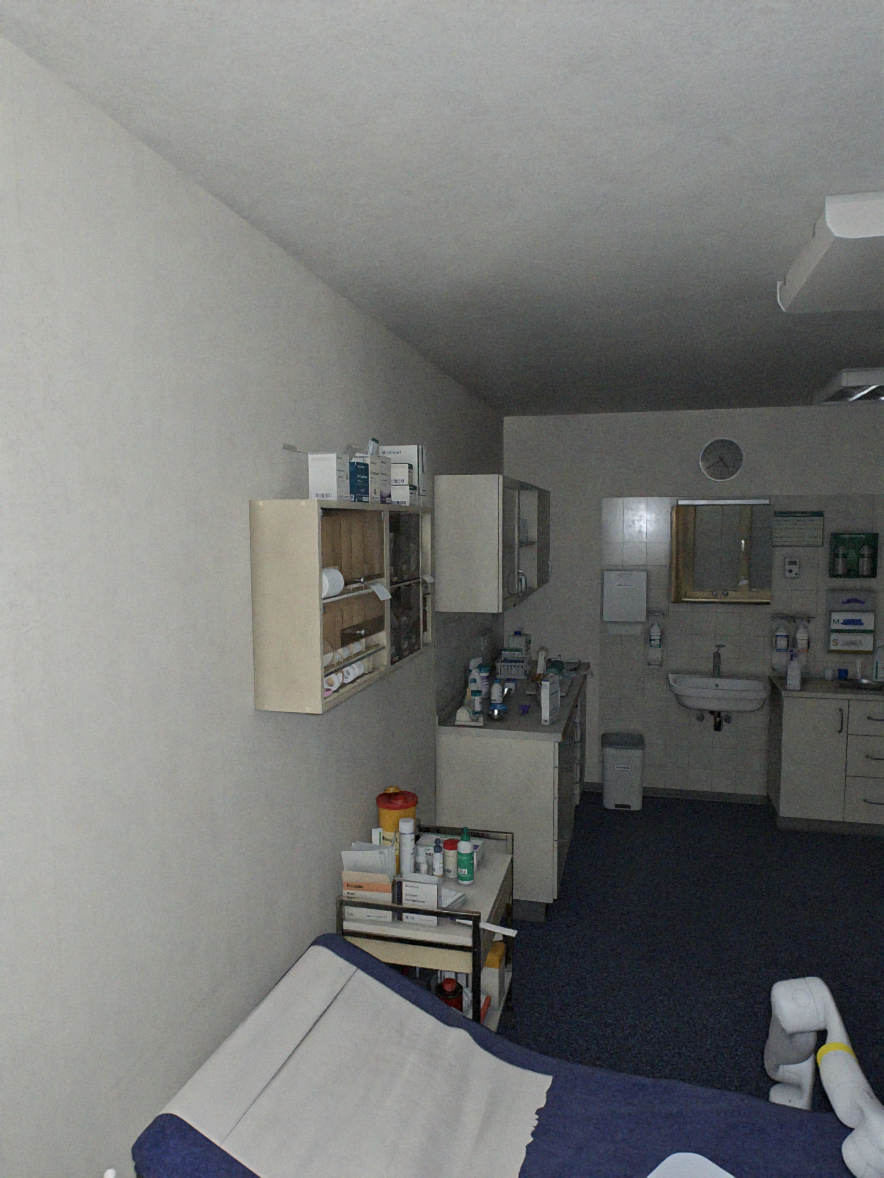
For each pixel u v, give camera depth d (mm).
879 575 4785
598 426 5110
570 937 3457
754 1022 2865
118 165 1392
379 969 1830
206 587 1700
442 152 1501
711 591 4865
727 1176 1403
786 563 4881
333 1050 1557
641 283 2328
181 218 1583
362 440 2626
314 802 2291
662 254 2077
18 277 1175
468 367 3574
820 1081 2561
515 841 3579
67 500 1284
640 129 1416
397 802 2612
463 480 3481
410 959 2299
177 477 1586
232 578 1807
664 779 5212
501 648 5292
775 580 4930
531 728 3570
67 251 1274
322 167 1562
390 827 2609
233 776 1828
